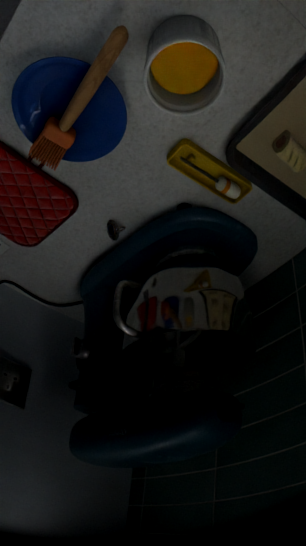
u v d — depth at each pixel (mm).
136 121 543
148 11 476
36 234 659
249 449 438
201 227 573
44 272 732
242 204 593
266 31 470
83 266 705
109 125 537
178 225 579
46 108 543
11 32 508
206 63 475
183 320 456
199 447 350
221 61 437
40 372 678
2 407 578
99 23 490
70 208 618
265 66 489
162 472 528
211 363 543
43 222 641
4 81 541
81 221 645
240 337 536
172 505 446
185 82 488
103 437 425
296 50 475
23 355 687
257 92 505
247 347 505
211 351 561
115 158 575
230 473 425
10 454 509
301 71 466
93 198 617
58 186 600
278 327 575
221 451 476
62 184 603
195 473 475
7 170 597
